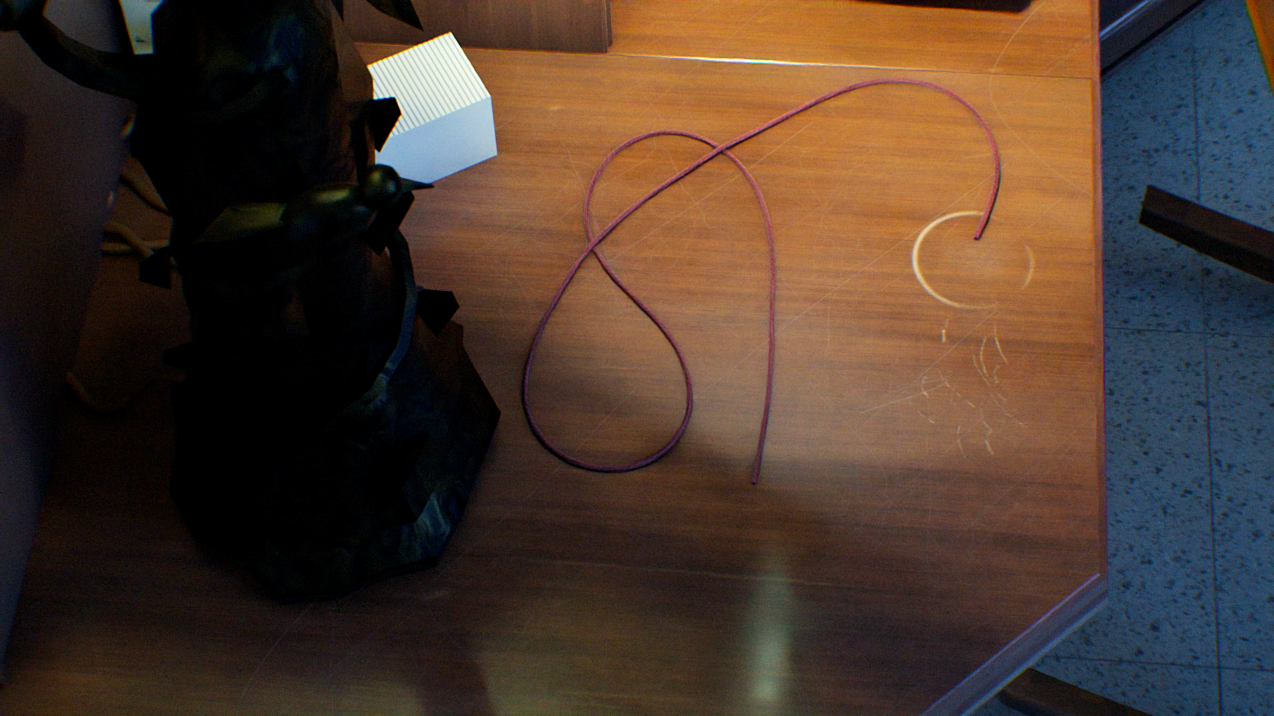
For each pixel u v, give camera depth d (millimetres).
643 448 1303
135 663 1244
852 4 1461
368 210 984
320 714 1226
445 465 1268
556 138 1414
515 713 1224
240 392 1190
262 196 1065
